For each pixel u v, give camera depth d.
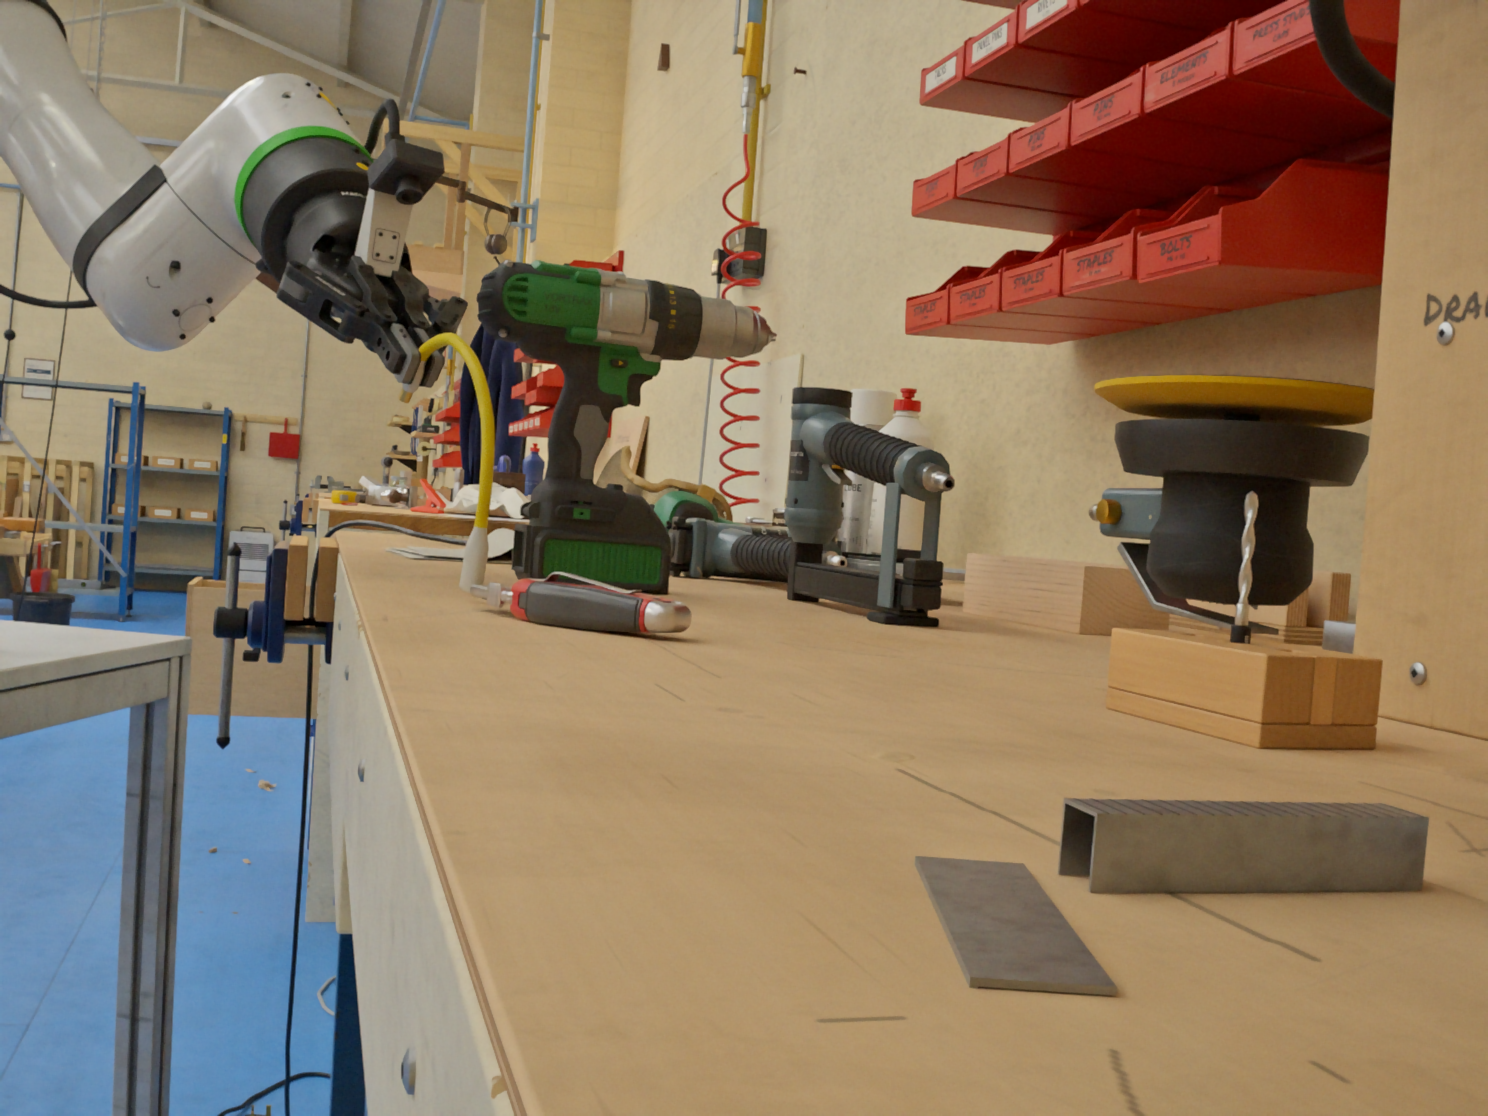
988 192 1.322
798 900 0.232
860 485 1.801
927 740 0.418
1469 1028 0.188
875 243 2.062
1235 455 0.669
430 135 7.412
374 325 0.872
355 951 0.526
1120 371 1.404
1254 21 0.914
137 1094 1.329
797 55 2.474
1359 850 0.263
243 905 3.181
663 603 0.668
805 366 2.329
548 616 0.699
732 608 0.938
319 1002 2.620
